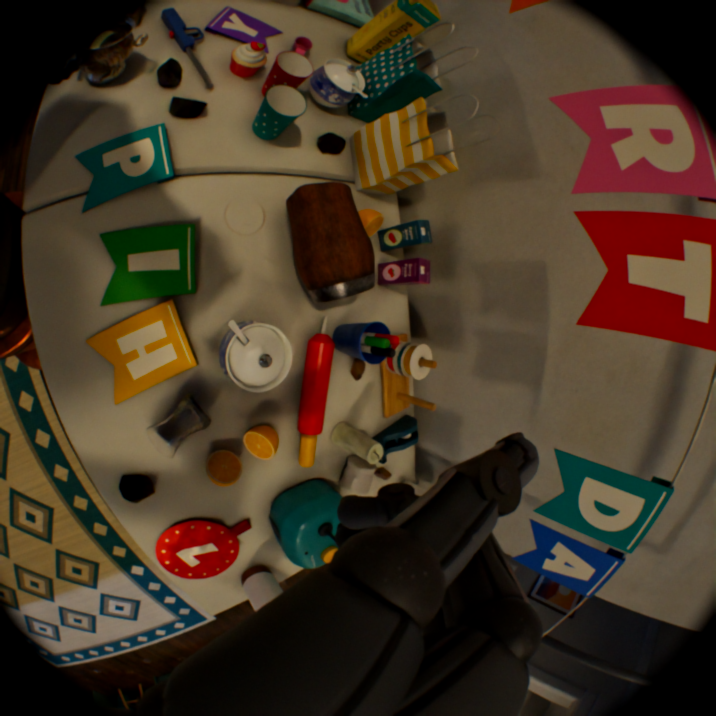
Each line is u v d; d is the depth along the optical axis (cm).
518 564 211.9
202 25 14.6
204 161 28.4
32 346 31.4
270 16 20.4
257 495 46.5
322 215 32.6
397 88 32.1
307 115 35.9
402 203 57.1
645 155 8.0
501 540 61.5
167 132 22.8
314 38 28.6
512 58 21.3
